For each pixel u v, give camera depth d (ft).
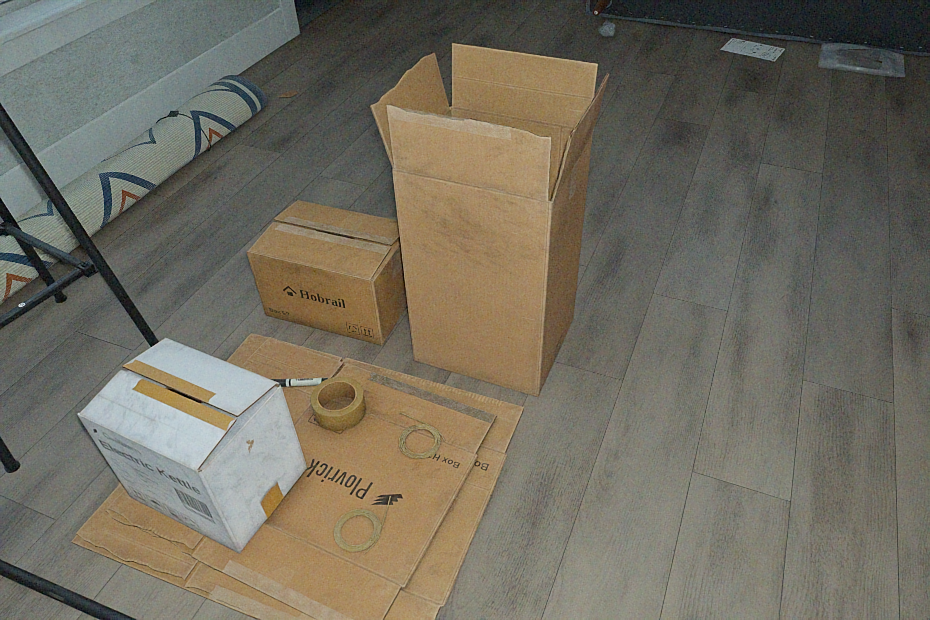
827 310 5.523
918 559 3.999
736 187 6.825
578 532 4.175
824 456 4.525
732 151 7.319
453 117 4.723
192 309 5.720
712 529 4.168
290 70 9.064
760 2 9.147
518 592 3.916
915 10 8.549
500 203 3.970
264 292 5.441
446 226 4.242
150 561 4.070
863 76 8.523
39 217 6.059
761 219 6.430
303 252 5.154
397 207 4.297
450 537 4.138
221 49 8.604
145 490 4.120
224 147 7.646
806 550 4.056
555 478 4.454
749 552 4.056
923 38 8.702
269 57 9.384
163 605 3.912
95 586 4.004
